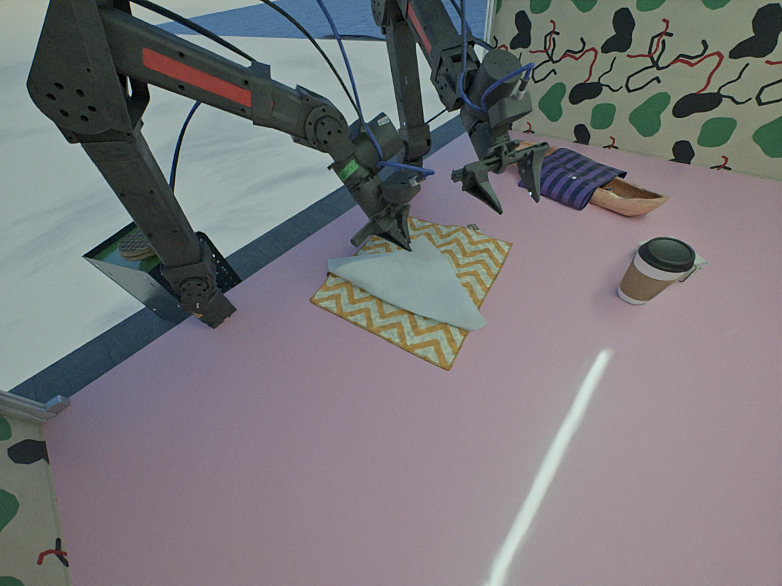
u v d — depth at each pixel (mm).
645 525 305
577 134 852
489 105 438
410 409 408
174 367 494
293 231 1957
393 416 404
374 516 333
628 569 285
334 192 2241
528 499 329
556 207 673
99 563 331
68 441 429
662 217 613
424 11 484
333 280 577
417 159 779
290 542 326
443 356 451
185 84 308
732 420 359
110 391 477
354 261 593
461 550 307
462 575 294
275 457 385
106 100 282
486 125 462
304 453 385
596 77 746
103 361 1409
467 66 478
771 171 648
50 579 309
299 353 487
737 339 425
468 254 591
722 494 314
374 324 505
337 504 344
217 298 522
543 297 510
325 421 409
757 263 510
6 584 277
